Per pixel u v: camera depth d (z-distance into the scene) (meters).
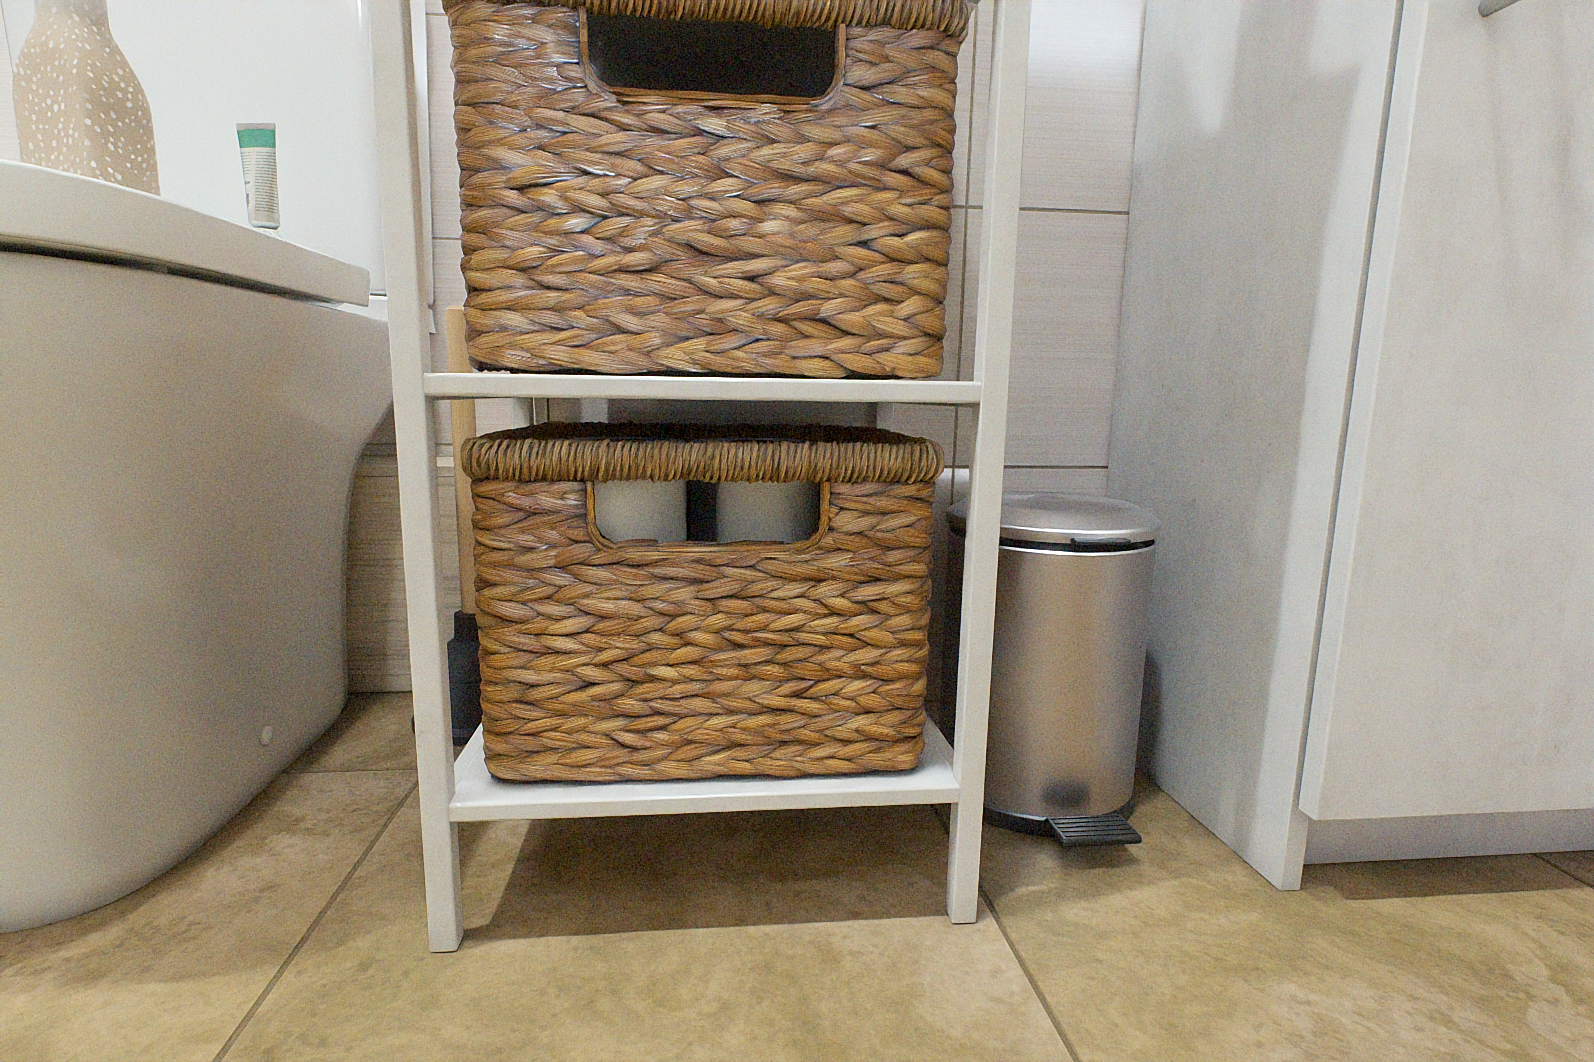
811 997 0.479
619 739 0.517
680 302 0.475
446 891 0.505
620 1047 0.441
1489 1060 0.441
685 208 0.467
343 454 0.795
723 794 0.515
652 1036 0.448
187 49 0.783
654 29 0.581
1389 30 0.494
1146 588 0.651
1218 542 0.657
